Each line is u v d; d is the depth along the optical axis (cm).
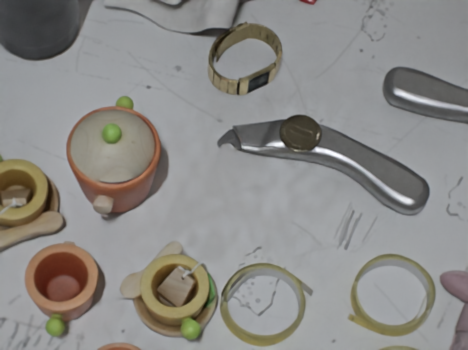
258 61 115.7
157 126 112.2
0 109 112.1
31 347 102.8
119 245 107.1
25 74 113.7
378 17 118.4
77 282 104.3
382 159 109.6
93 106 112.7
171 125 112.3
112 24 116.5
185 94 113.8
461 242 108.9
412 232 109.1
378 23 118.2
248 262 107.1
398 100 112.9
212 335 104.1
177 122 112.5
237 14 117.7
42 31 109.8
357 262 107.6
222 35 113.7
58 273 104.3
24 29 109.2
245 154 111.5
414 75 113.4
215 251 107.3
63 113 112.2
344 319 105.3
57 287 104.1
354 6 118.8
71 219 107.9
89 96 113.1
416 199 108.1
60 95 113.0
